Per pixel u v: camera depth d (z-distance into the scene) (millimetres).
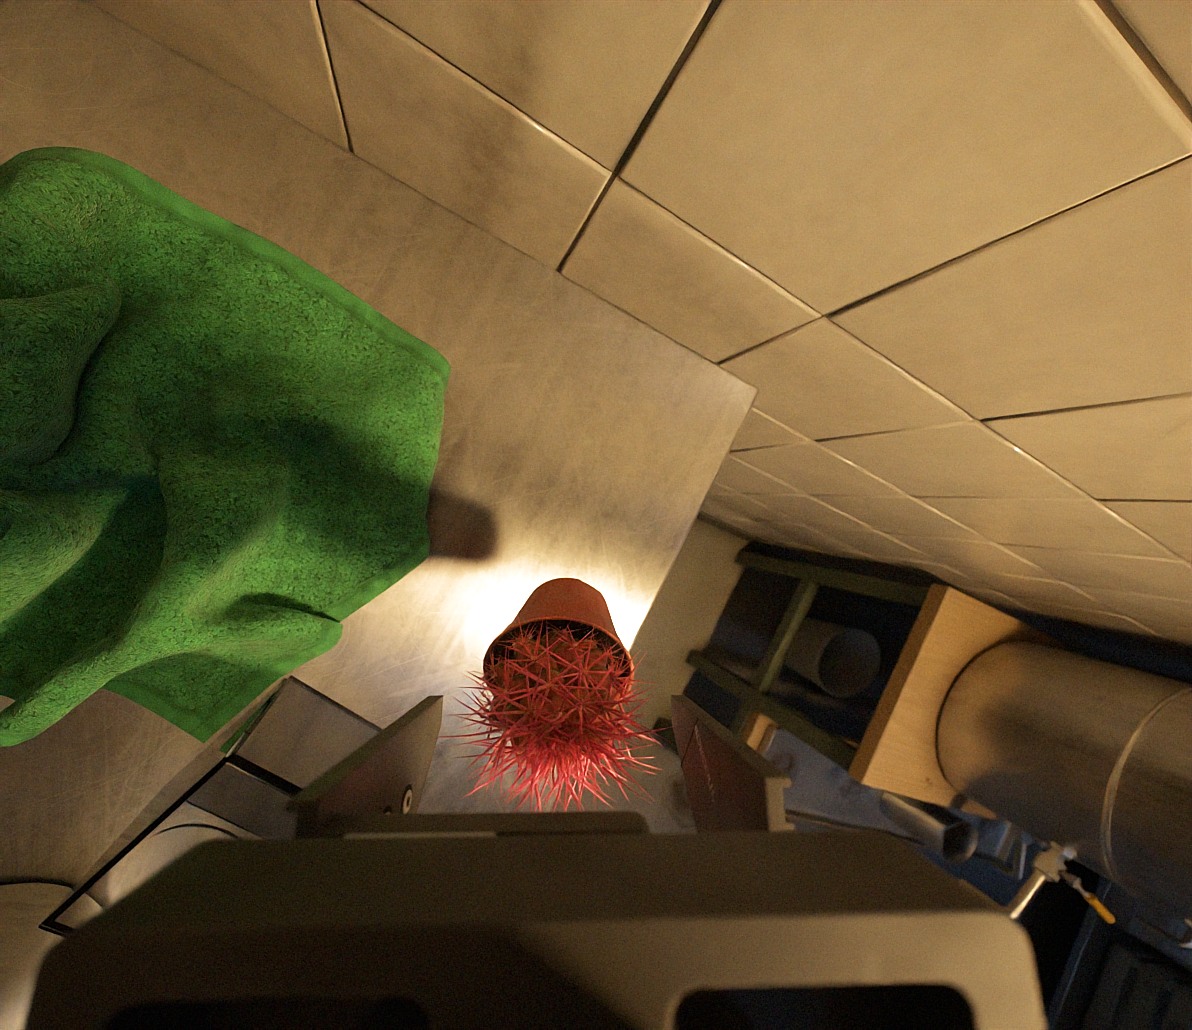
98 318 171
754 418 481
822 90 171
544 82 209
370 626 250
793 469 588
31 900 205
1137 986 1550
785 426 474
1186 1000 1465
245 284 219
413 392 231
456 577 261
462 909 50
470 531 262
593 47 187
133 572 214
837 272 252
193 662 221
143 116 207
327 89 262
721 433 305
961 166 178
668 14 167
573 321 271
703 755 118
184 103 211
